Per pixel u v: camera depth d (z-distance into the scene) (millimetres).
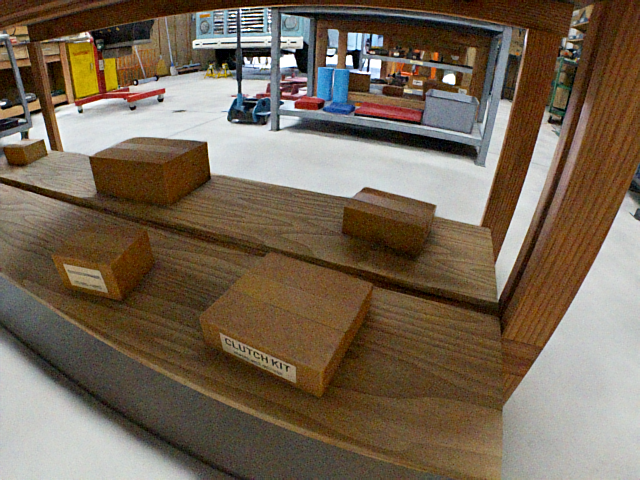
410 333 530
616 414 597
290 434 588
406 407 418
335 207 882
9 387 570
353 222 747
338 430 388
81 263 510
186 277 615
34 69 1316
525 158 872
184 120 2588
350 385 445
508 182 926
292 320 461
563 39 4591
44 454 474
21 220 761
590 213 395
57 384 603
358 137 2276
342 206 889
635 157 335
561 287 464
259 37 4592
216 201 881
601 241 406
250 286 514
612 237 1323
